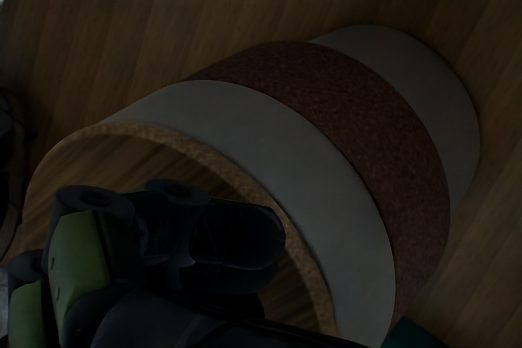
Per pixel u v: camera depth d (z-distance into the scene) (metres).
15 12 0.455
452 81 0.357
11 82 0.472
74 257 0.198
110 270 0.193
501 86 0.357
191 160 0.278
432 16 0.360
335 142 0.300
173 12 0.413
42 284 0.227
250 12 0.396
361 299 0.291
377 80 0.325
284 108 0.300
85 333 0.182
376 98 0.320
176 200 0.231
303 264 0.274
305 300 0.277
